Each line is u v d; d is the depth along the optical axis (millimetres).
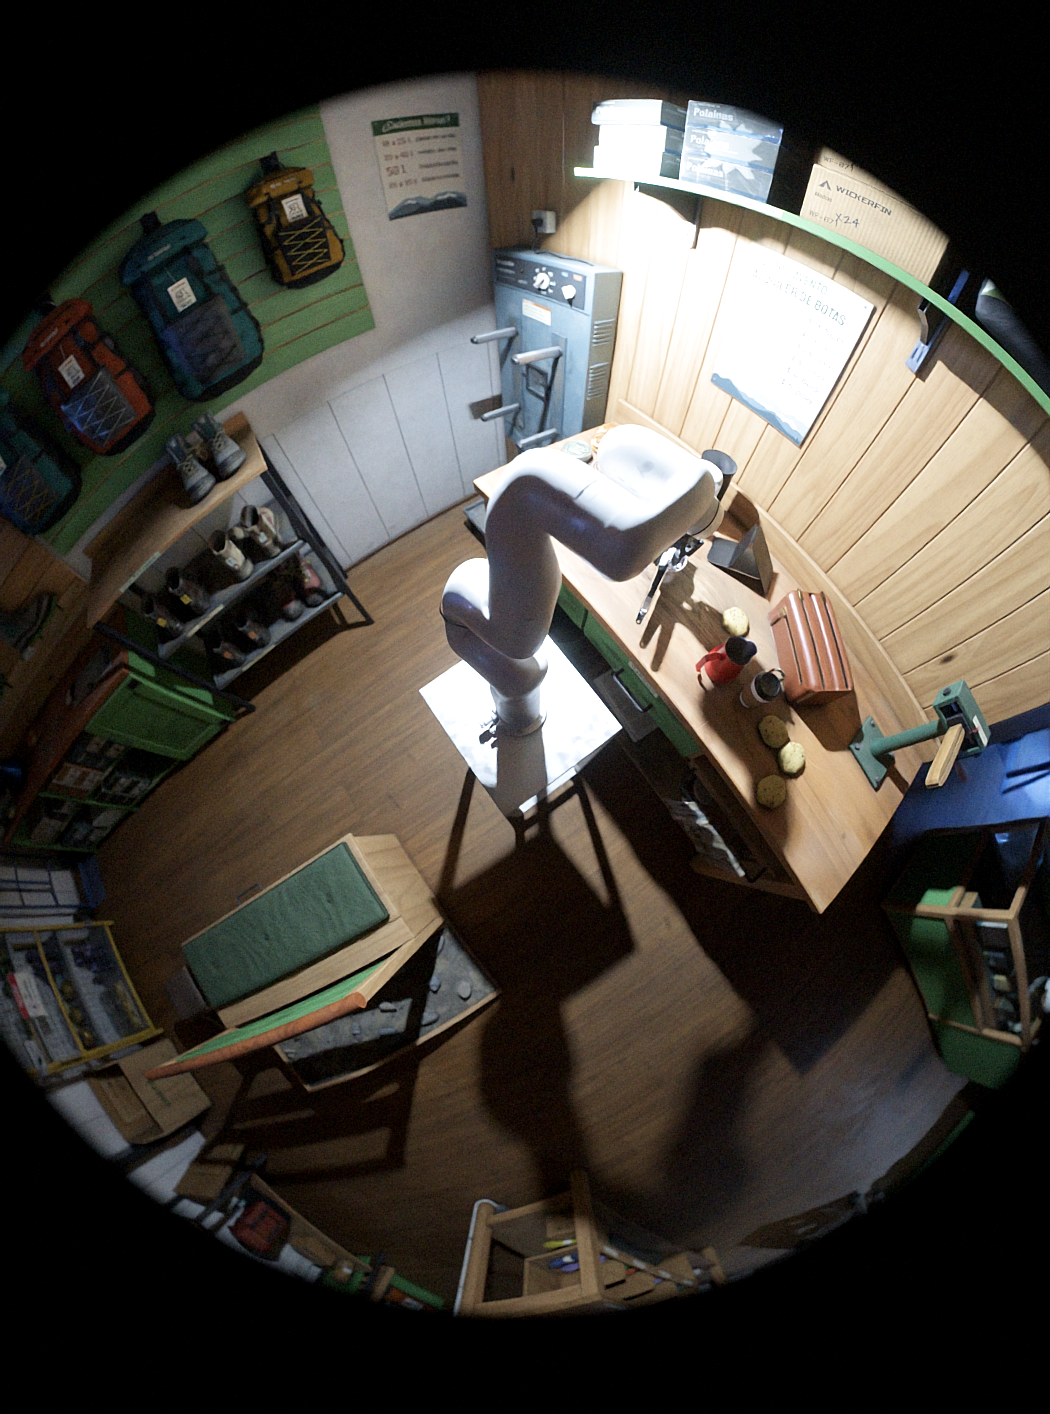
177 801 1658
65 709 993
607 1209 771
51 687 1011
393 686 1821
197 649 1677
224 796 1669
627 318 804
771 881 896
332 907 1092
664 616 915
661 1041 1274
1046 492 197
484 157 489
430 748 1727
